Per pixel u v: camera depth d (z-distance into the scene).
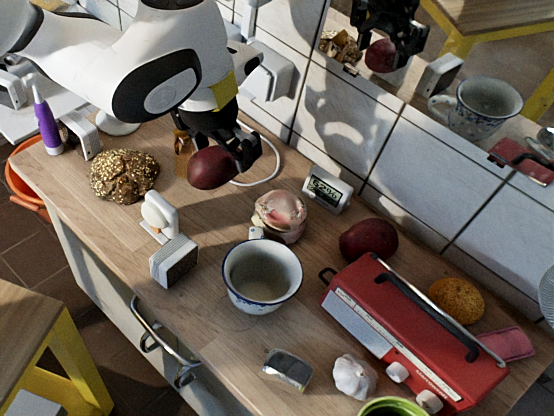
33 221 1.911
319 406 0.834
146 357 1.549
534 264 0.844
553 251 0.803
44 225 1.903
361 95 0.901
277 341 0.892
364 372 0.795
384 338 0.817
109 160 1.057
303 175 1.086
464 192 0.861
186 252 0.895
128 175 1.042
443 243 0.967
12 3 0.488
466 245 0.928
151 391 1.583
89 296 1.661
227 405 1.131
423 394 0.798
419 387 0.818
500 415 0.828
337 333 0.900
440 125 0.817
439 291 0.915
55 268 1.807
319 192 1.022
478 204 0.855
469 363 0.764
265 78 0.968
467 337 0.748
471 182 0.839
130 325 1.426
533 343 0.892
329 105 0.972
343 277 0.838
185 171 1.054
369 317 0.814
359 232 0.942
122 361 1.632
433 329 0.792
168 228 0.964
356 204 1.047
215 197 1.054
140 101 0.649
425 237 0.993
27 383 1.458
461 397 0.743
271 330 0.903
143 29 0.657
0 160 2.065
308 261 0.976
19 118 1.224
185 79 0.674
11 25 0.492
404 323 0.797
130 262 0.973
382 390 0.848
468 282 0.933
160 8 0.652
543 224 0.788
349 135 0.981
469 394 0.740
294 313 0.920
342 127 0.982
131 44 0.656
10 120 1.221
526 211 0.796
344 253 0.950
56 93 1.270
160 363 1.434
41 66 0.713
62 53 0.694
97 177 1.045
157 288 0.945
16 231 1.888
